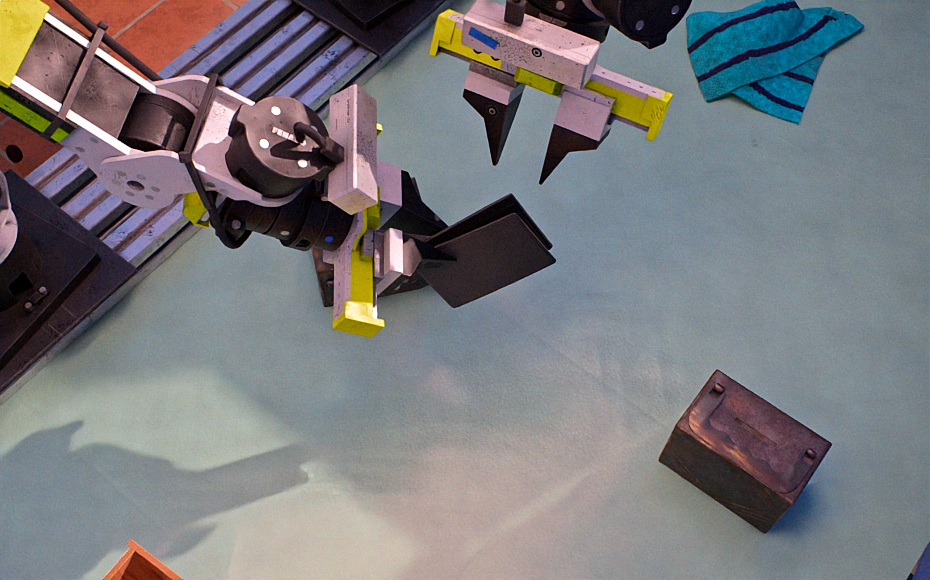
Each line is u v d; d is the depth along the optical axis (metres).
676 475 0.944
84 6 2.343
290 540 0.910
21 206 1.019
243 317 1.016
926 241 1.069
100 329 1.007
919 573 0.890
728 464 0.865
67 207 1.026
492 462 0.947
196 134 0.681
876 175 1.108
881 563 0.908
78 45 0.687
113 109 0.696
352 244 0.777
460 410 0.972
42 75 0.664
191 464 0.943
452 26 0.786
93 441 0.952
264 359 0.994
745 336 1.013
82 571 0.895
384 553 0.906
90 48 0.684
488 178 1.100
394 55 1.175
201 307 1.020
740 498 0.897
